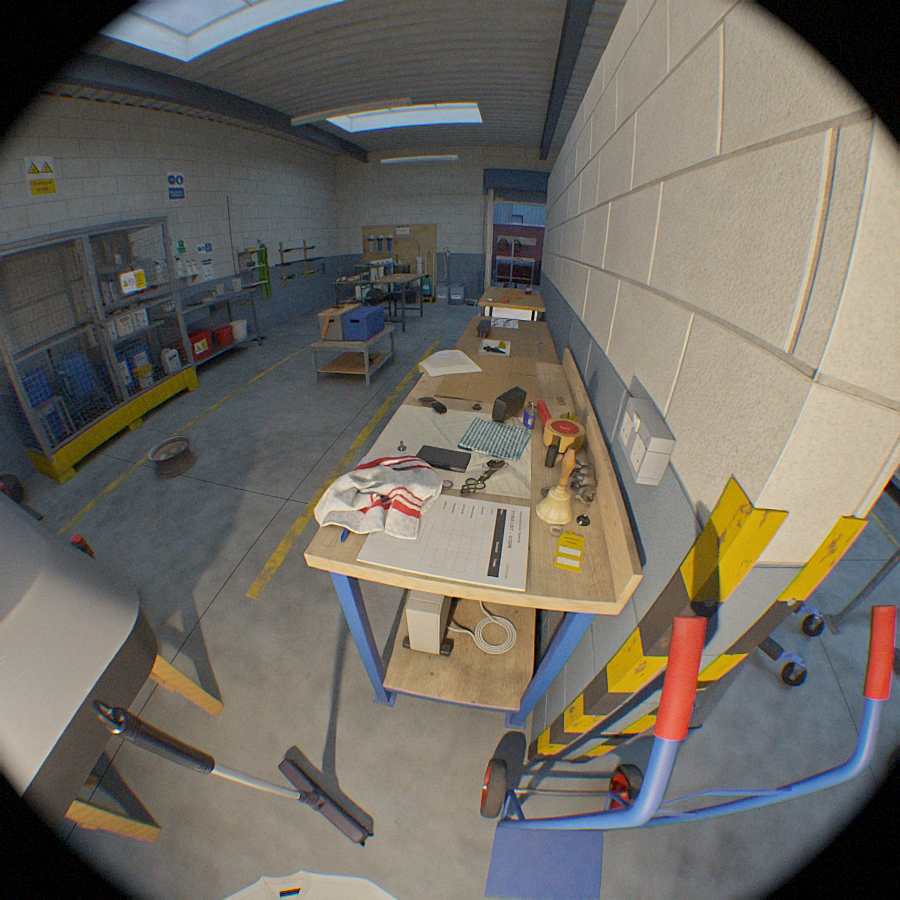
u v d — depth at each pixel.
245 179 4.166
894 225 0.109
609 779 0.847
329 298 7.744
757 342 0.283
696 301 0.412
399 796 0.835
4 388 1.694
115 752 0.722
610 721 0.629
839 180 0.129
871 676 0.193
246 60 1.890
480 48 2.173
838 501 0.244
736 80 0.203
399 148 6.120
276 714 1.033
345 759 0.929
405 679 1.039
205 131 3.055
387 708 1.106
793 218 0.195
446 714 1.096
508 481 0.809
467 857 0.665
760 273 0.262
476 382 1.281
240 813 0.697
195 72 1.803
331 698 1.119
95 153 1.827
